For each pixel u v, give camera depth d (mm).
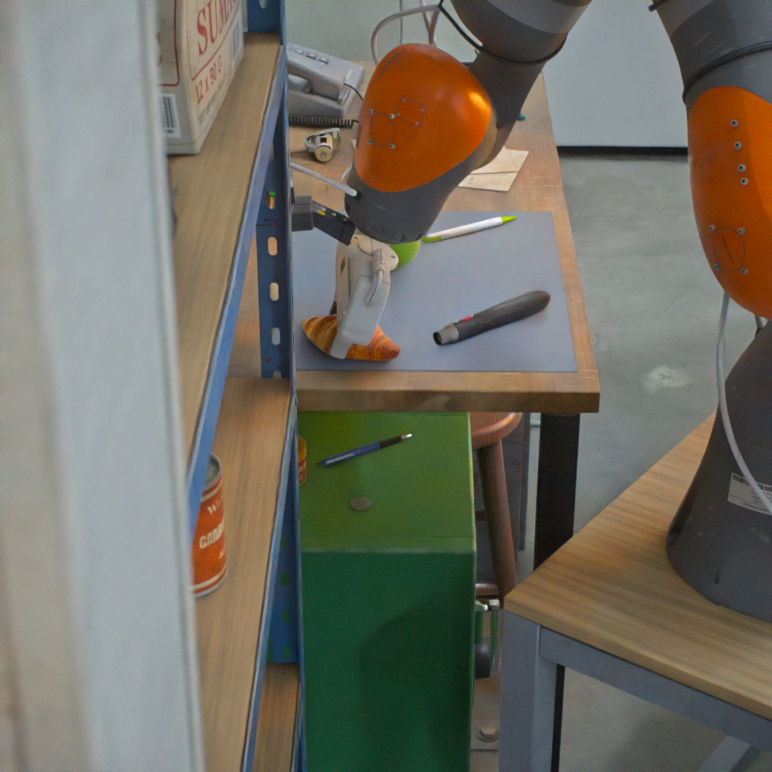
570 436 1927
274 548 1539
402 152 1796
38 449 305
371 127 1810
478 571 2863
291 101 2612
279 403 1755
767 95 1495
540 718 1732
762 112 1492
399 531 2097
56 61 309
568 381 1919
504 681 1724
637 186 4360
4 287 290
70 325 323
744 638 1621
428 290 2112
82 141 333
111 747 371
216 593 1476
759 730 1560
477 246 2221
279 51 1584
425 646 2129
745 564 1641
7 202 283
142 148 407
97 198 350
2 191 282
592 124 4451
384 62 1796
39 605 321
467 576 2079
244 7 3883
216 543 1462
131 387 394
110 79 363
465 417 2331
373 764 2219
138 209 402
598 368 3542
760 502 1623
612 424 3349
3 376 298
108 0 360
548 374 1933
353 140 2529
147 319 417
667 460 1893
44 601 320
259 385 1787
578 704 2631
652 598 1675
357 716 2183
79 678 329
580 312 2064
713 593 1666
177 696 476
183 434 994
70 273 323
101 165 354
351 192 1839
